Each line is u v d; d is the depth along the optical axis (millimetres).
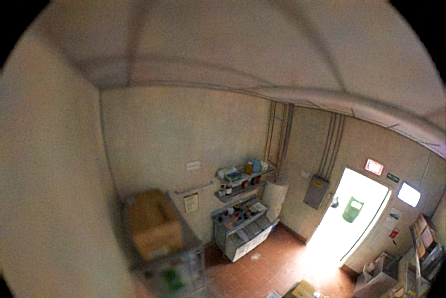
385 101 392
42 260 92
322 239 2825
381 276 833
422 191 595
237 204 2598
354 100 598
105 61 380
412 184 784
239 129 2090
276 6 152
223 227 2237
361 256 1576
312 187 2369
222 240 2499
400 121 371
